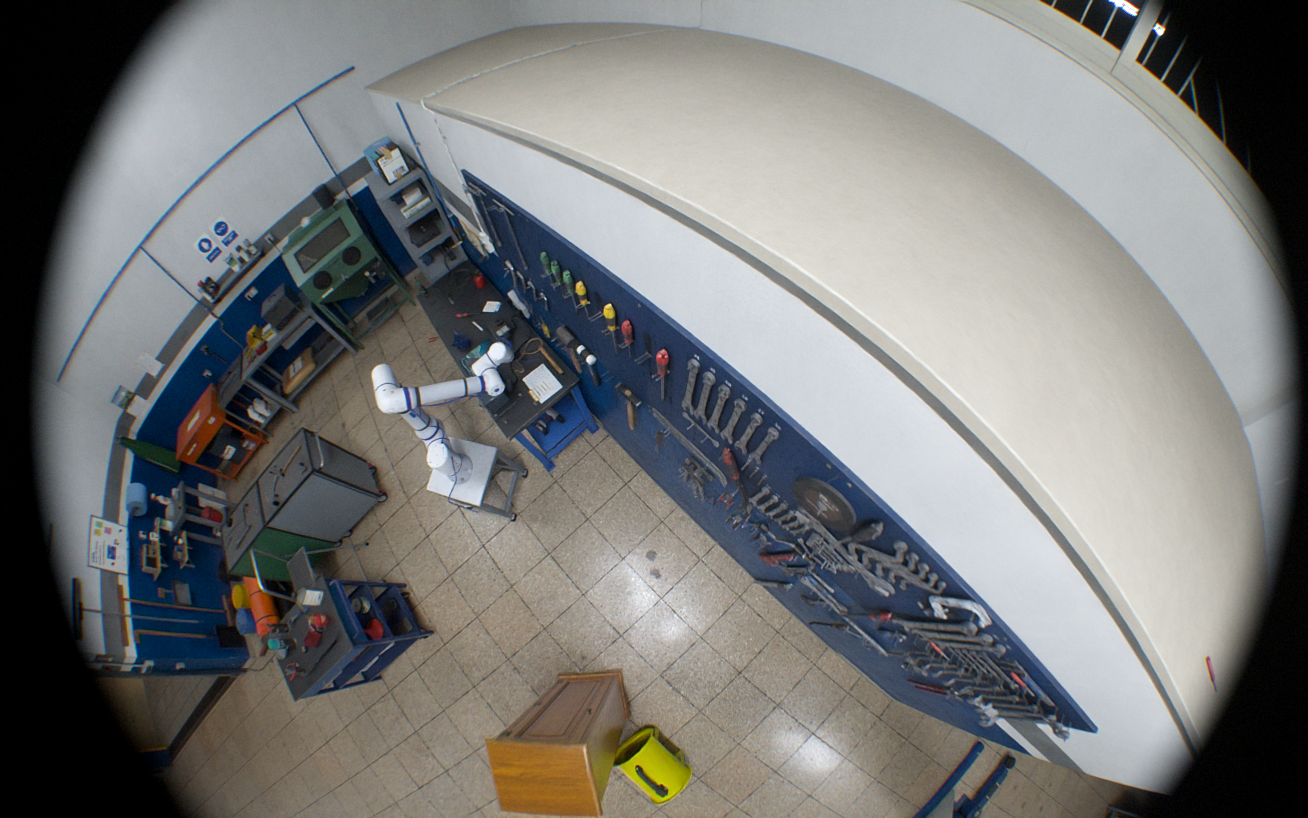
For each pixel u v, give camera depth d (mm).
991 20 557
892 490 582
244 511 1496
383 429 2833
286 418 2870
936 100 1012
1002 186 645
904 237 460
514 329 2323
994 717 592
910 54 933
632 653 2097
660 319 828
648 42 1201
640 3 1565
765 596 2269
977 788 1253
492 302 2444
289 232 2163
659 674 2029
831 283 402
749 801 1539
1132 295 498
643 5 1568
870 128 697
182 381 1695
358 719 1610
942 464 444
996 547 421
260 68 957
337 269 2491
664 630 2174
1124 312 449
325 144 1937
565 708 1393
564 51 1168
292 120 1520
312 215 2277
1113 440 296
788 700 1908
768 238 438
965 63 784
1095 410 321
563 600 2257
